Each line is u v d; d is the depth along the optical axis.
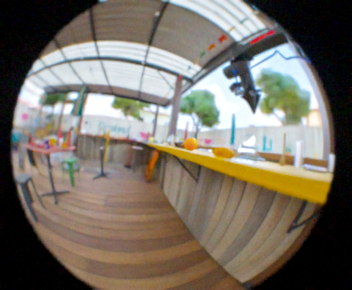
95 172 1.826
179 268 0.323
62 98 3.394
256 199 0.343
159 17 0.435
